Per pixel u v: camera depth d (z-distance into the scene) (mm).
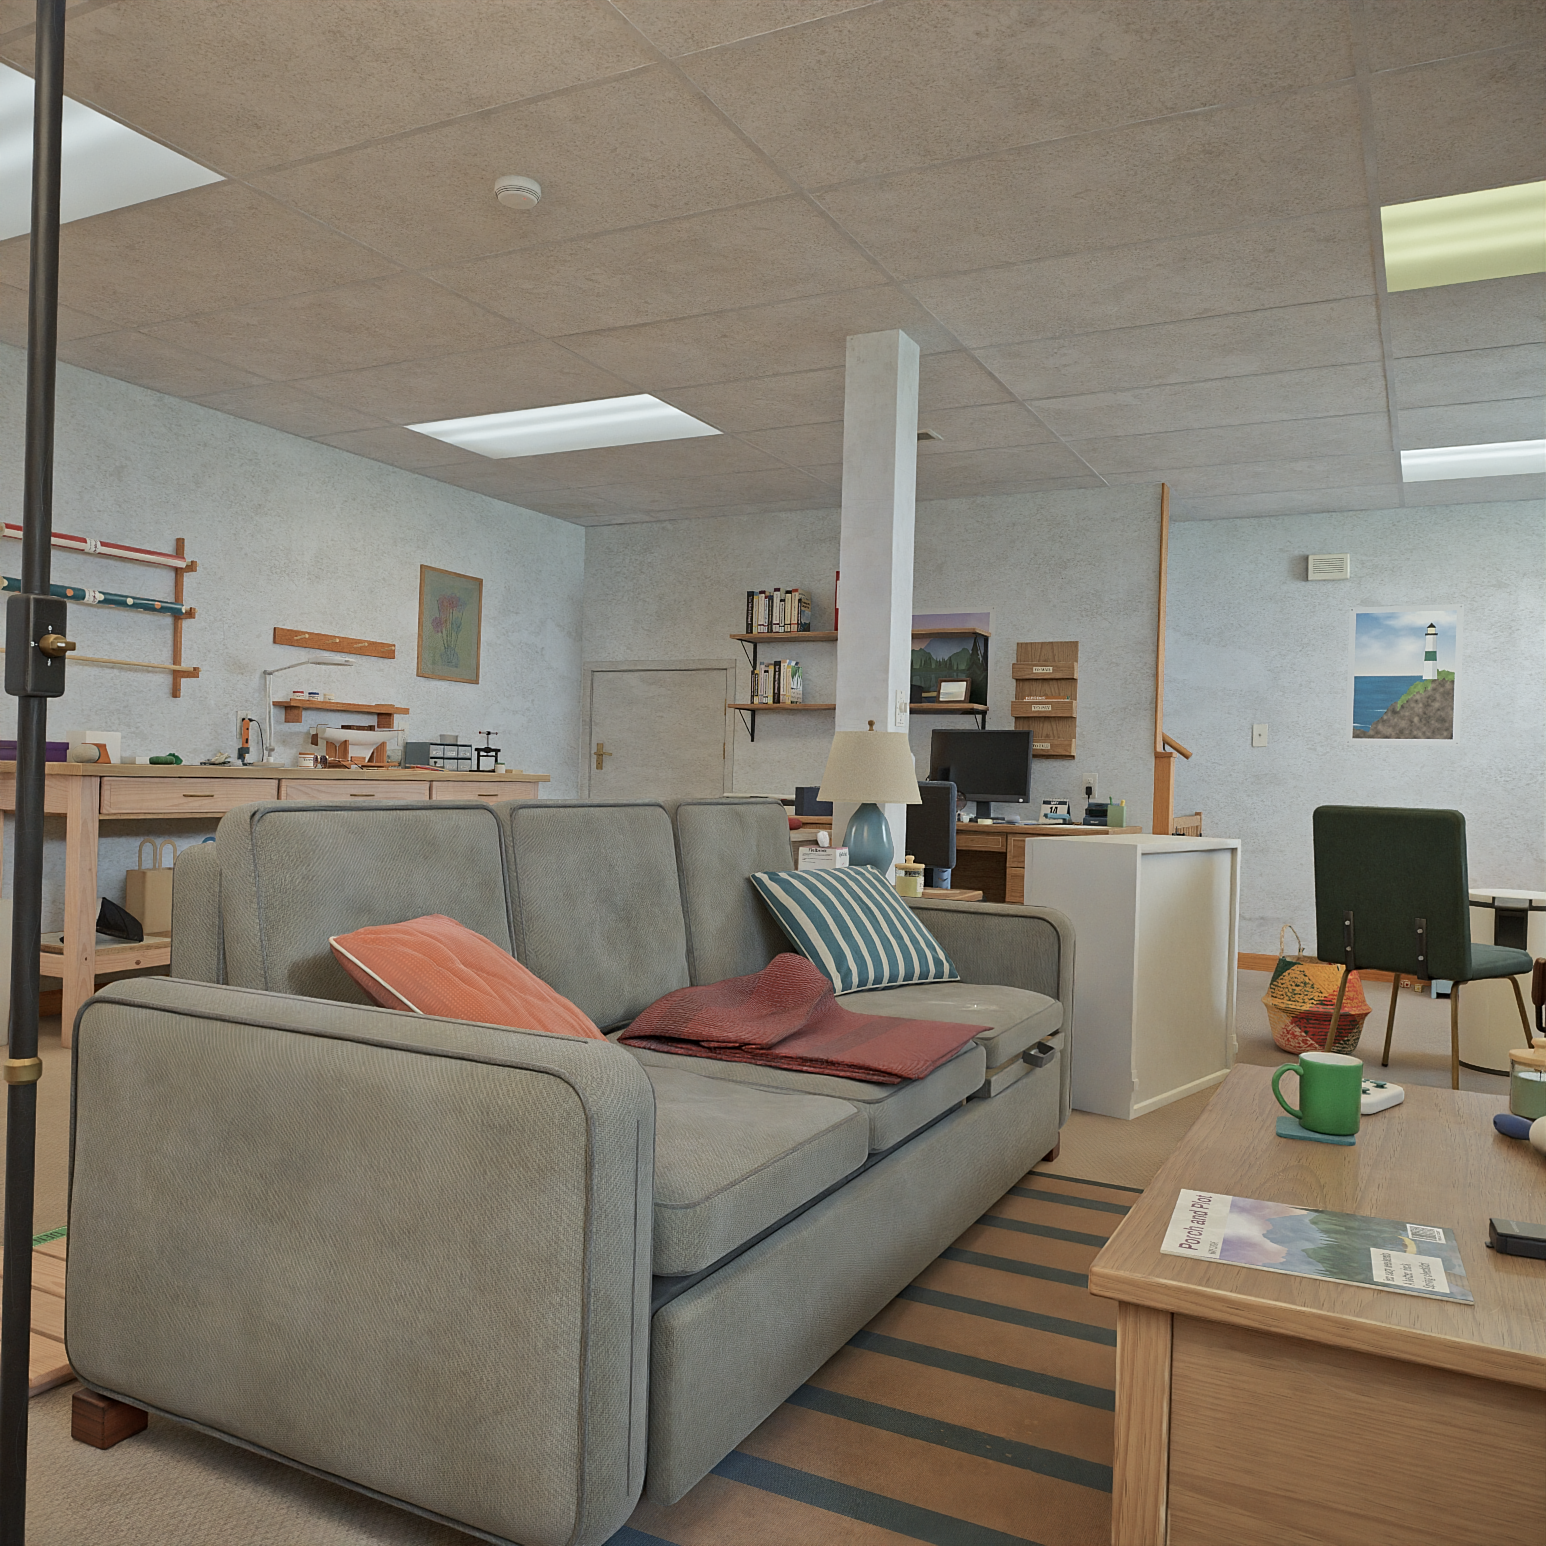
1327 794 6388
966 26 2367
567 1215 1346
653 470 5919
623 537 7216
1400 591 6247
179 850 5010
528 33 2429
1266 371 4269
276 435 5373
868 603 3994
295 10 2377
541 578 6992
